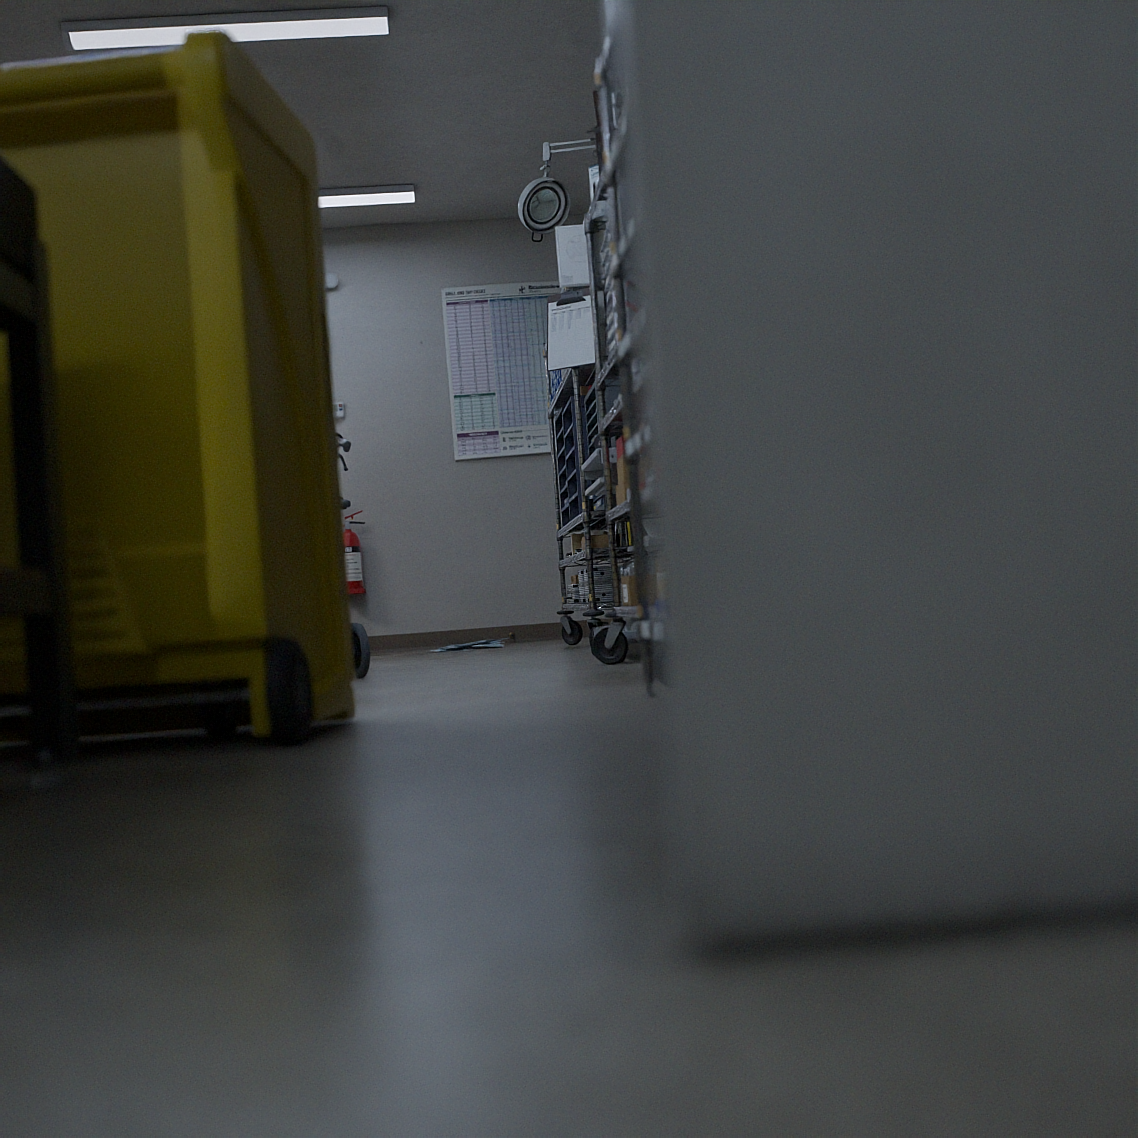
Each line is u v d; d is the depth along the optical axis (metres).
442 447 8.382
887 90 0.904
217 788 2.023
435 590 8.356
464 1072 0.710
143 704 2.654
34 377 2.289
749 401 0.895
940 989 0.790
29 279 2.272
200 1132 0.650
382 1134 0.632
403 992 0.868
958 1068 0.661
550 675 4.426
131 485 2.612
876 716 0.894
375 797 1.801
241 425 2.576
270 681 2.551
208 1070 0.740
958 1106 0.614
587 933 0.987
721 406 0.894
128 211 2.611
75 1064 0.766
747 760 0.890
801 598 0.894
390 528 8.346
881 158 0.903
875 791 0.893
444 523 8.371
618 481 4.821
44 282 2.269
